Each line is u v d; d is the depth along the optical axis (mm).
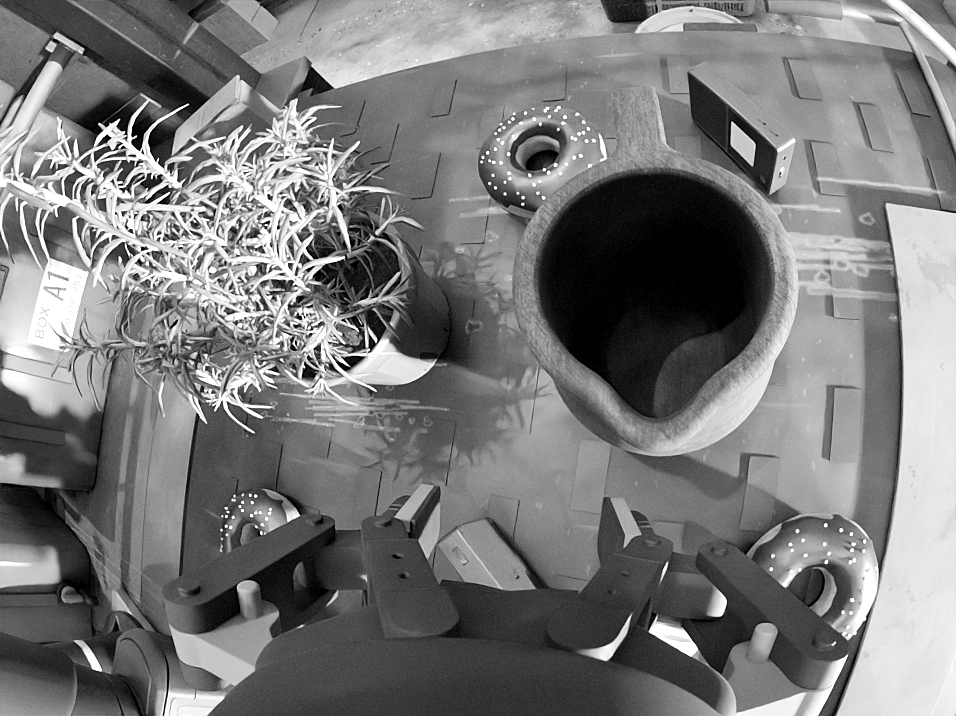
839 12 276
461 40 1500
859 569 187
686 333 298
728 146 306
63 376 558
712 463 282
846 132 274
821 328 265
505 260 382
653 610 107
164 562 492
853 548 194
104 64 510
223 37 614
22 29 382
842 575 194
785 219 290
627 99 181
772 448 266
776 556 218
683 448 207
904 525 202
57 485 547
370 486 386
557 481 325
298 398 443
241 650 71
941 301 216
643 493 297
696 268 264
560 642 63
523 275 176
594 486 312
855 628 180
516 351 361
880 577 202
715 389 135
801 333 272
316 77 641
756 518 259
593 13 1290
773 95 308
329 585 118
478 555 275
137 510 538
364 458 396
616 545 125
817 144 284
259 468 447
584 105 384
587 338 303
